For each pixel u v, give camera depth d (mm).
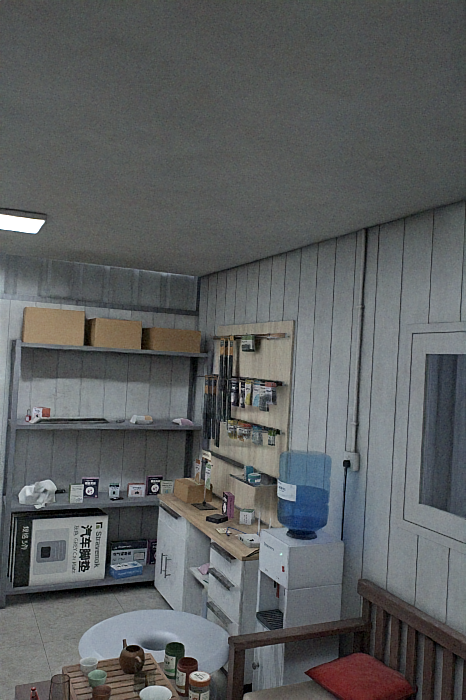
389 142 1929
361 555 3006
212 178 2414
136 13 1283
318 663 2977
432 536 2567
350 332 3203
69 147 2143
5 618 4096
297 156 2106
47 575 4426
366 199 2591
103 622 3179
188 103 1720
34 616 4152
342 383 3242
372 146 1972
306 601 2948
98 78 1595
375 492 2936
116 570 4600
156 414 5119
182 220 3173
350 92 1595
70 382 4825
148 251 4158
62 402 4800
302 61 1447
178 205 2868
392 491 2829
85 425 4483
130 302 5111
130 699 1914
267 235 3427
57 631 3948
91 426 4502
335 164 2167
